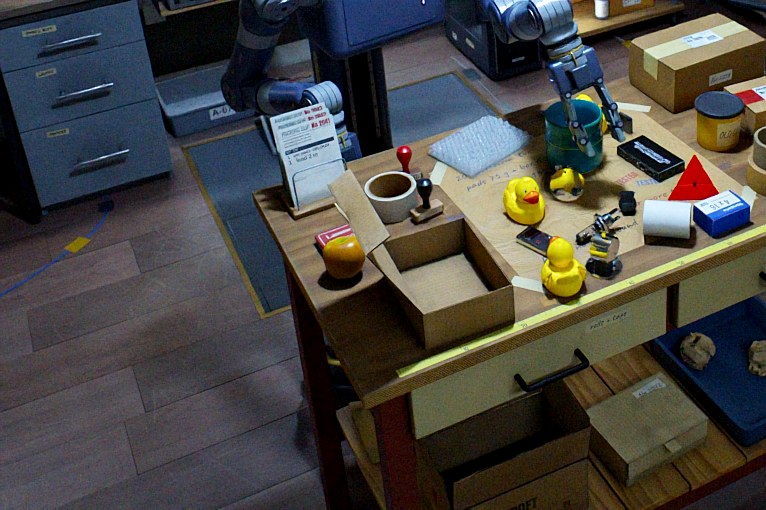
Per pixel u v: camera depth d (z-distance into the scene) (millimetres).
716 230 1862
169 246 3323
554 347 1738
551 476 1978
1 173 3729
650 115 2233
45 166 3416
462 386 1674
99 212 3499
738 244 1845
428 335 1636
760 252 1895
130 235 3382
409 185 1984
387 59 4364
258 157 3753
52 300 3119
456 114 3957
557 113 2089
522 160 2102
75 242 3359
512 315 1694
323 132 1982
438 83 4169
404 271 1813
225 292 3119
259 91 2336
